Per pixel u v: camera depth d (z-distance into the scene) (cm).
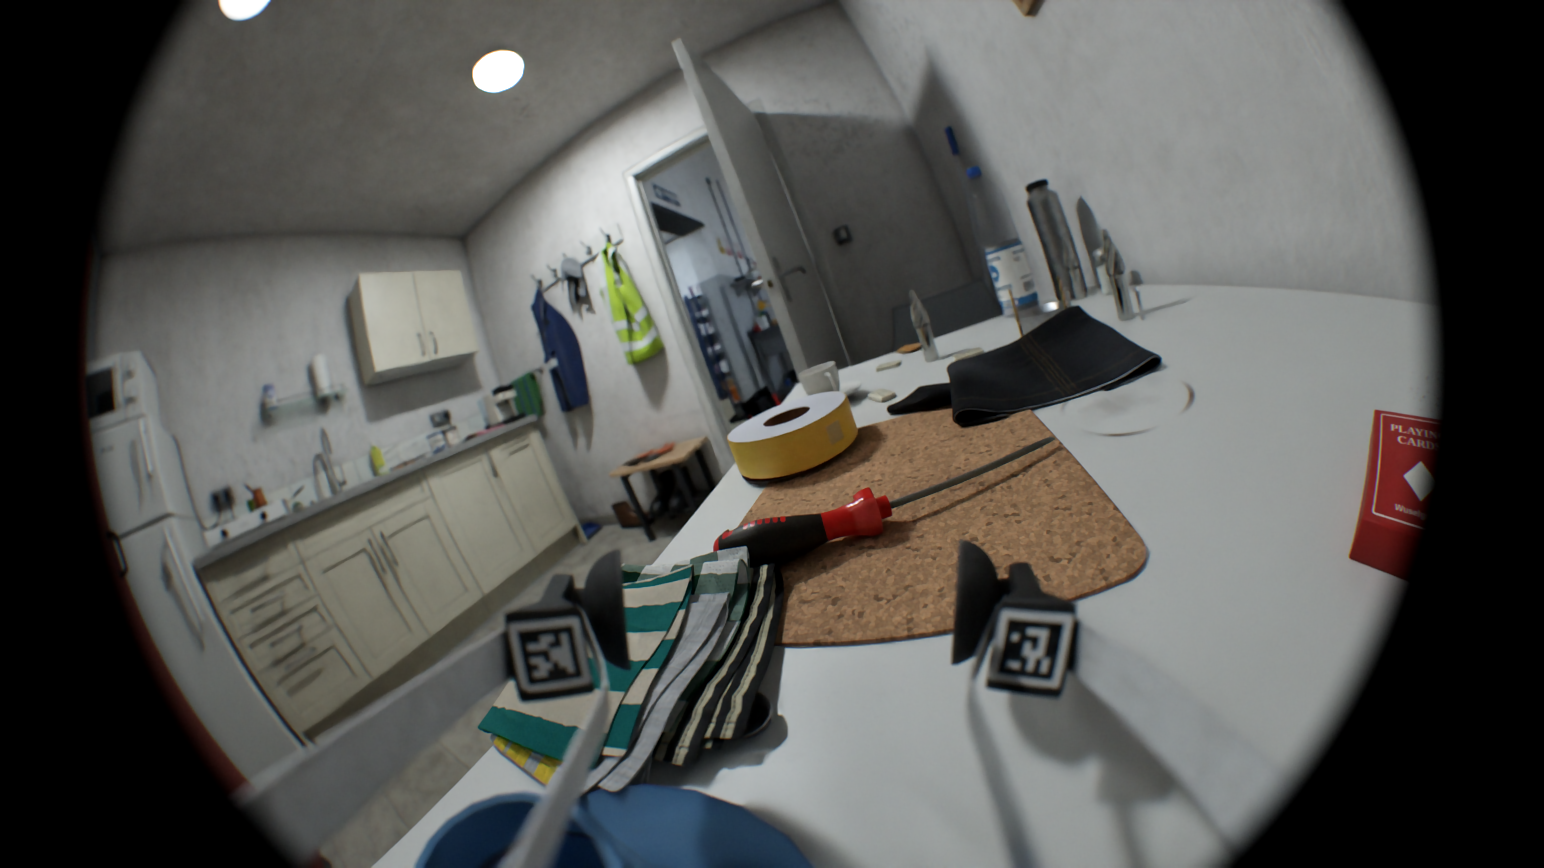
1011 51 55.0
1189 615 5.8
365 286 141.5
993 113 78.6
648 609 18.7
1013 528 16.3
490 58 108.0
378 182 132.7
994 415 29.9
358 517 97.5
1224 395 13.3
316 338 122.3
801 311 129.4
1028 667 5.5
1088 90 39.9
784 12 155.6
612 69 159.9
